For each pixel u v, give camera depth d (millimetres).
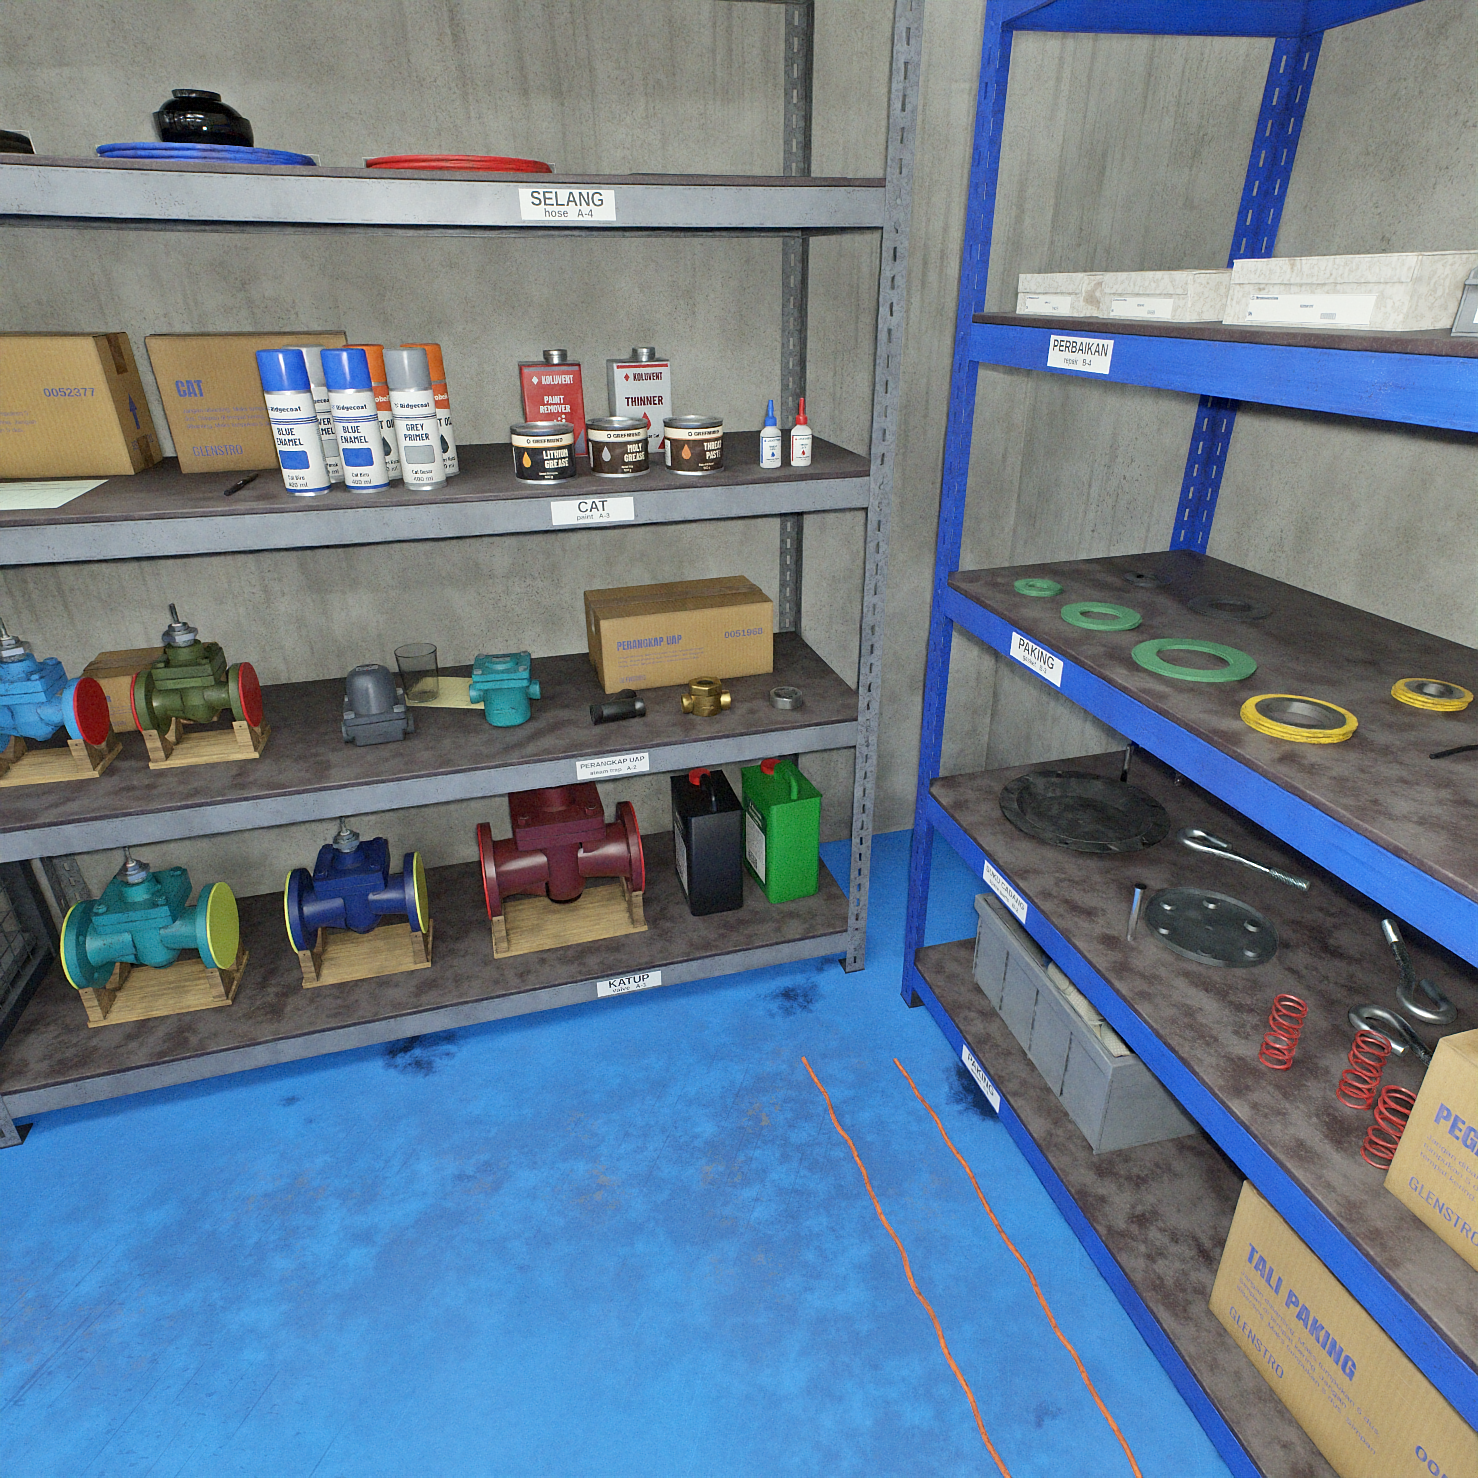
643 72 1717
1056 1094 1598
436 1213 1557
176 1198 1595
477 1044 1891
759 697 1886
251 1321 1409
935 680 1659
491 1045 1888
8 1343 1395
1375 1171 1009
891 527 2213
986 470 2217
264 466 1634
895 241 1460
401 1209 1565
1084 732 2120
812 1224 1529
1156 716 1116
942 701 1721
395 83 1631
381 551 1932
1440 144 1244
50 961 2037
